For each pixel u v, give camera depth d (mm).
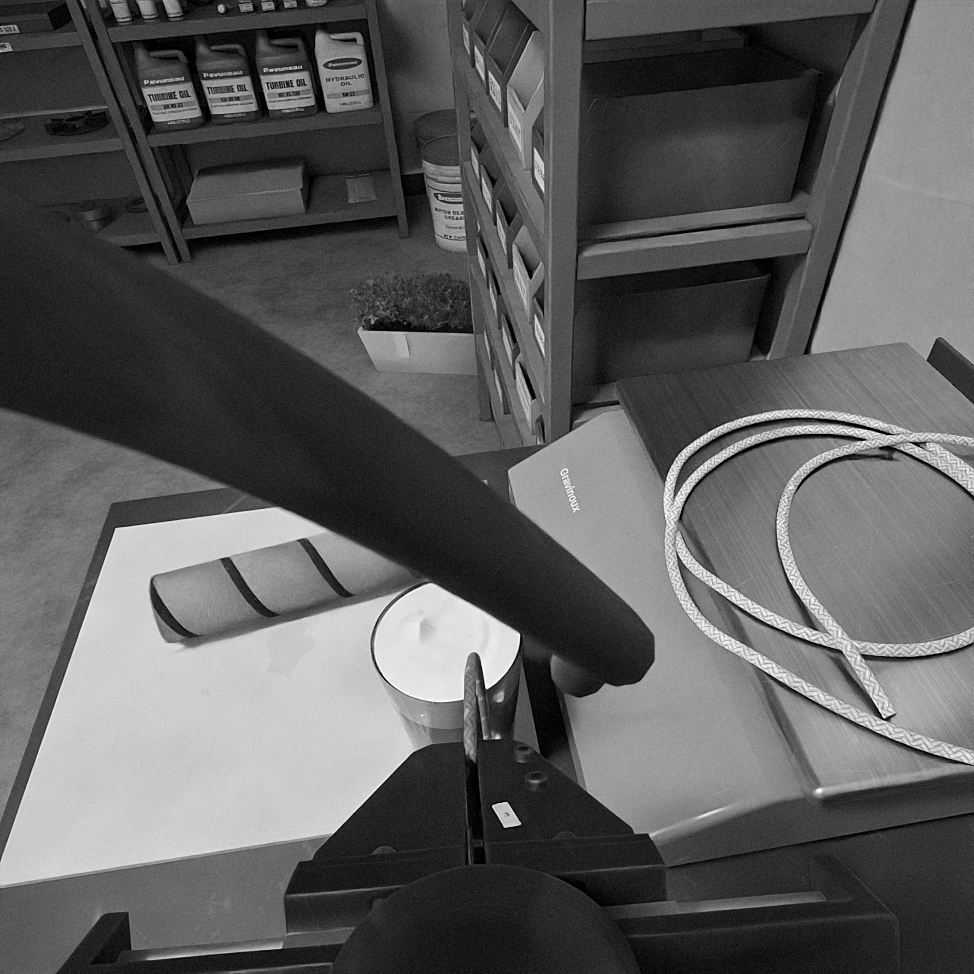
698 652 378
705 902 141
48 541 1831
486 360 1785
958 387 600
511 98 934
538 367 972
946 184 615
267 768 426
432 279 2108
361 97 2693
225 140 3106
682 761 350
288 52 2559
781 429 461
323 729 442
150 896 382
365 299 2176
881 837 383
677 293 859
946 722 318
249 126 2669
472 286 1783
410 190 3363
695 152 736
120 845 398
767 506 421
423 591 369
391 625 354
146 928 371
